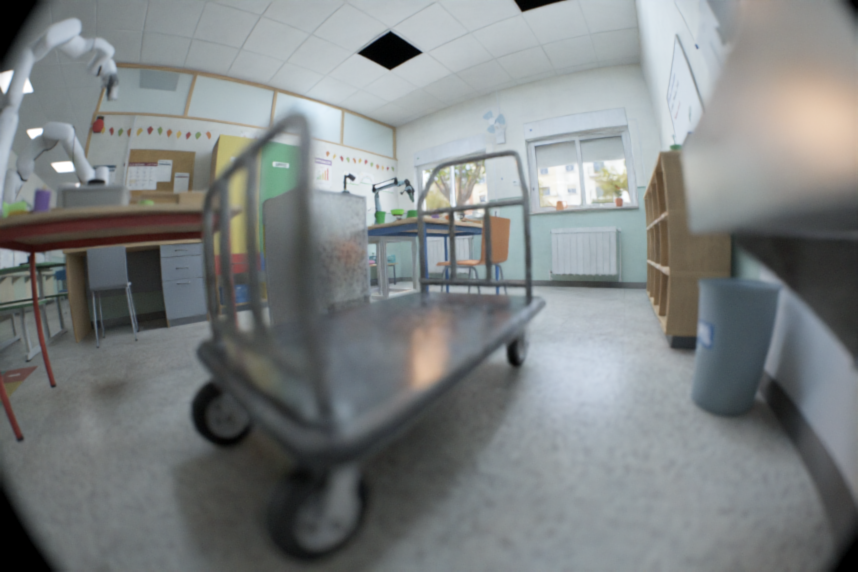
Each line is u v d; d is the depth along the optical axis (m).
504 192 3.777
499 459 0.580
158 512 0.245
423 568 0.296
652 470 0.427
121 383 0.679
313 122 0.286
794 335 0.379
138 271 1.750
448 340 0.628
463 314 0.884
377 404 0.351
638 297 2.374
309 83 3.010
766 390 0.473
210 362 0.469
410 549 0.336
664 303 1.331
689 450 0.440
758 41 0.073
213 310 0.576
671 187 1.011
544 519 0.381
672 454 0.452
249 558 0.247
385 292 2.363
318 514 0.300
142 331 1.491
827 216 0.087
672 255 1.046
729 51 0.123
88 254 0.918
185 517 0.272
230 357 0.490
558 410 0.765
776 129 0.099
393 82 3.318
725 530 0.191
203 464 0.447
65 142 0.369
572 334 1.499
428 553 0.328
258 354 0.385
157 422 0.540
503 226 1.811
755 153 0.144
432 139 4.389
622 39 2.076
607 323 1.639
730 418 0.479
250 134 2.724
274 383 0.395
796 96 0.060
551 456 0.564
